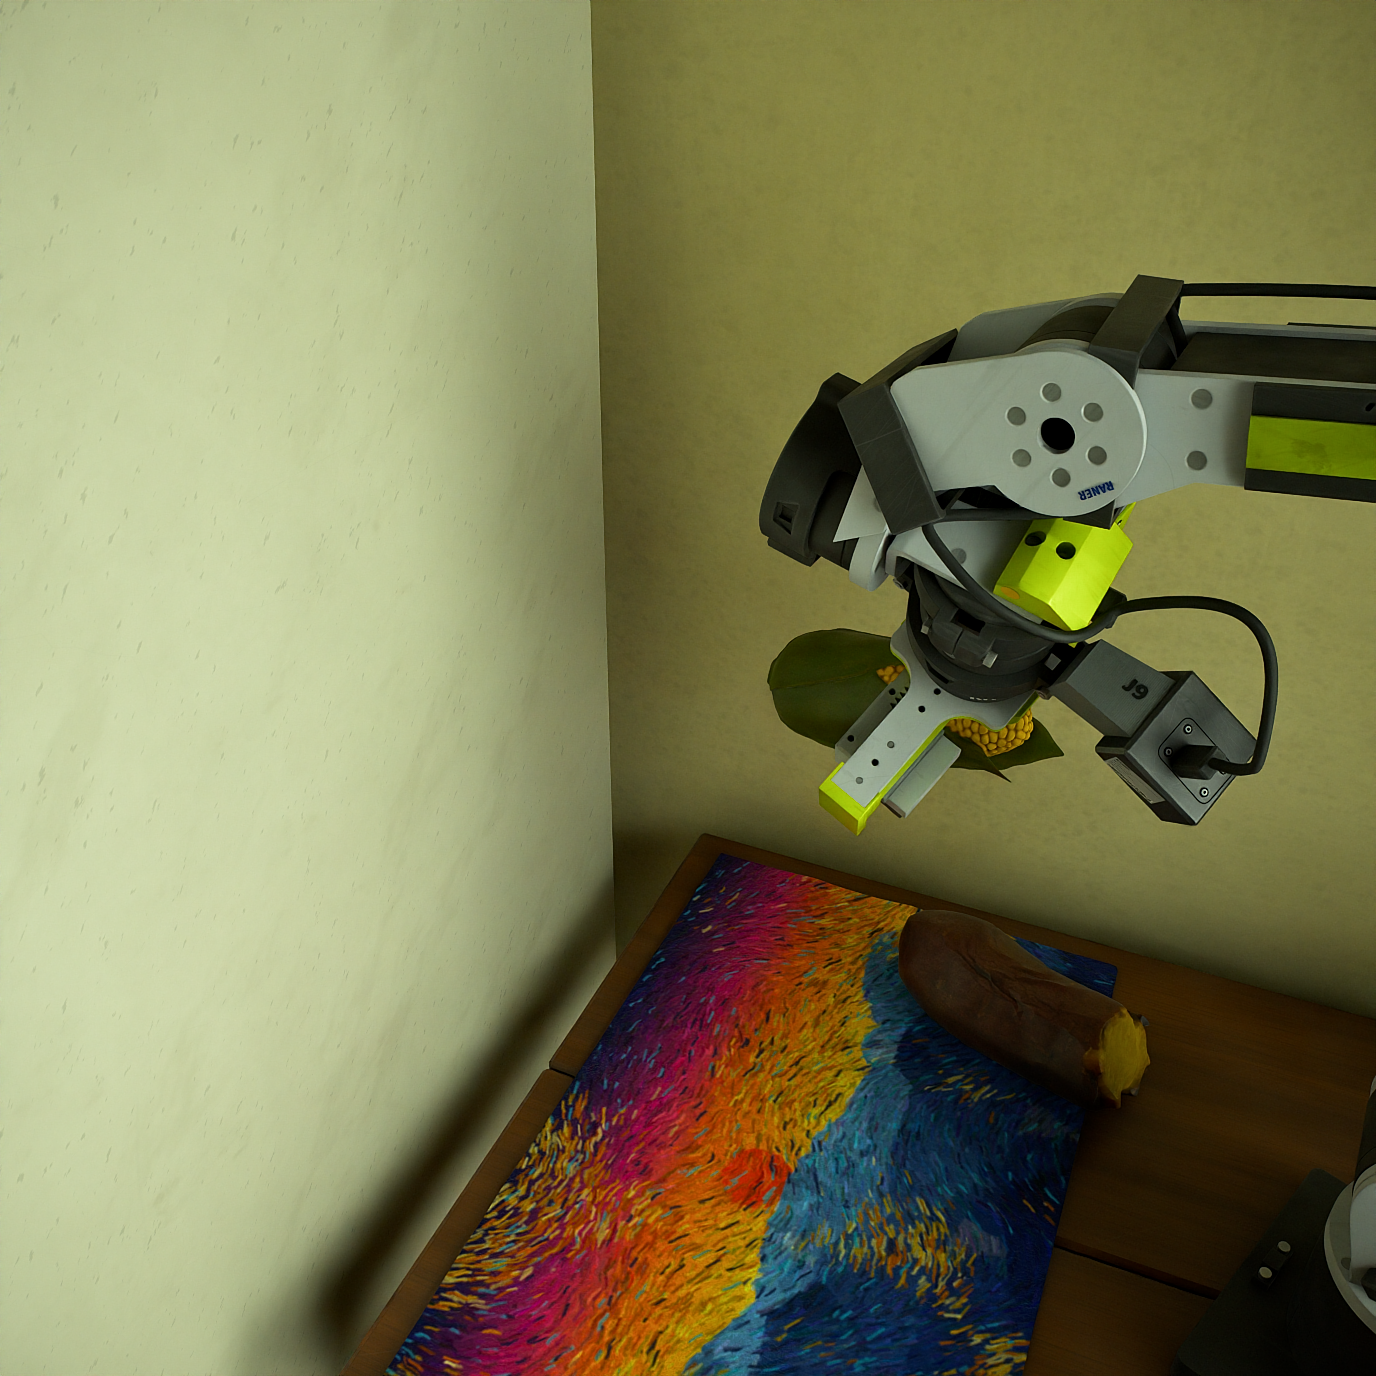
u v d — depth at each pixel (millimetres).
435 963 695
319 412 504
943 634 471
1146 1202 661
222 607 478
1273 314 619
